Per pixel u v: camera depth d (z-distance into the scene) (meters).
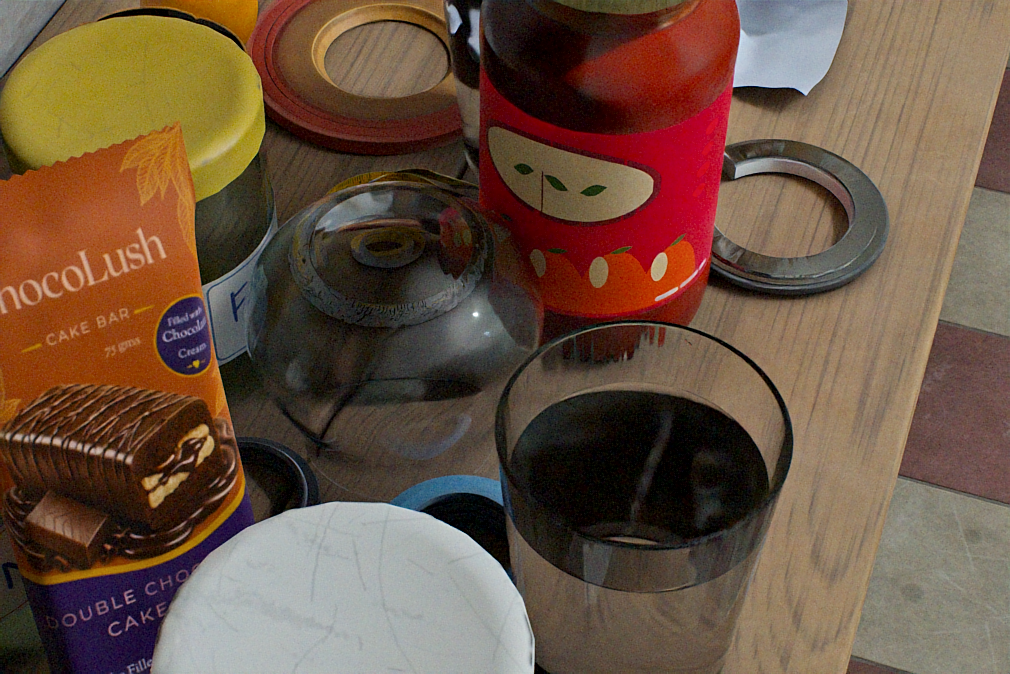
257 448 0.645
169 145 0.486
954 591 1.591
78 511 0.514
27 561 0.518
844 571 0.624
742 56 0.804
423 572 0.461
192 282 0.496
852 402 0.674
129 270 0.486
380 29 0.819
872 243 0.718
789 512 0.640
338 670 0.442
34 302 0.478
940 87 0.792
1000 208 1.909
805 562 0.626
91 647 0.536
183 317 0.498
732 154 0.750
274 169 0.757
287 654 0.445
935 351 1.776
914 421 1.717
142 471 0.516
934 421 1.718
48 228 0.478
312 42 0.802
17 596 0.569
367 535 0.468
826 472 0.652
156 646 0.447
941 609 1.578
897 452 0.659
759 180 0.753
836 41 0.794
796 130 0.774
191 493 0.527
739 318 0.702
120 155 0.480
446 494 0.615
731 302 0.707
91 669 0.540
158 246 0.488
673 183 0.619
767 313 0.703
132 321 0.492
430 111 0.771
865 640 1.557
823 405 0.673
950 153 0.764
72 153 0.587
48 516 0.511
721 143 0.632
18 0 0.802
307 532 0.468
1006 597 1.587
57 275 0.478
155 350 0.500
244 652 0.445
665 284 0.655
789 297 0.709
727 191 0.749
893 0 0.833
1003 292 1.829
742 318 0.702
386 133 0.761
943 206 0.743
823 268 0.707
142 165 0.484
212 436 0.522
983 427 1.713
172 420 0.513
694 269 0.664
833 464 0.654
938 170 0.757
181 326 0.499
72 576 0.523
